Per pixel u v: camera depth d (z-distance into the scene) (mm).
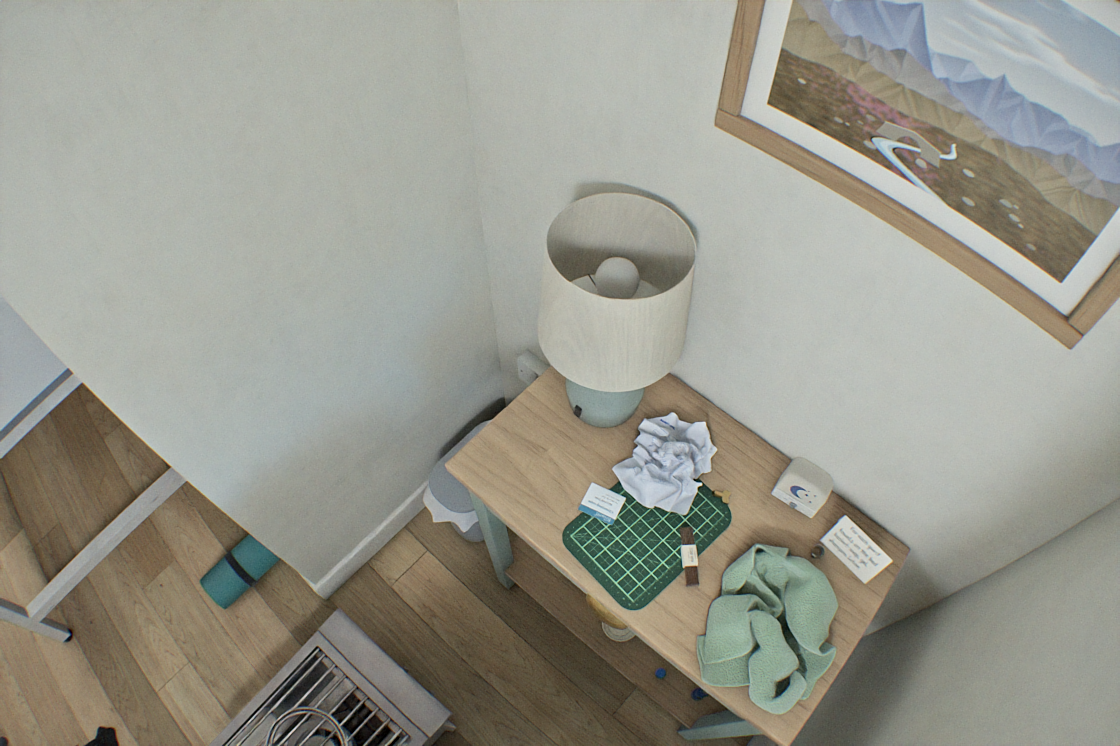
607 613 975
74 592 1617
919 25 455
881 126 554
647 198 832
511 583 1668
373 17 765
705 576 938
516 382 1701
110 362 748
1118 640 423
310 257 955
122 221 655
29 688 1430
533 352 1500
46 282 607
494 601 1672
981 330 621
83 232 617
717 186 777
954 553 882
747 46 588
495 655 1592
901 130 540
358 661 1334
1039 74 401
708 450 1008
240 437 1055
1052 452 634
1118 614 449
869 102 545
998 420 674
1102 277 460
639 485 1016
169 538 1737
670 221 838
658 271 945
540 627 1634
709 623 884
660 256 914
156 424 877
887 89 522
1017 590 712
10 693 1410
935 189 554
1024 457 673
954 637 812
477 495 1019
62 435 1918
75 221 600
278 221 861
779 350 899
